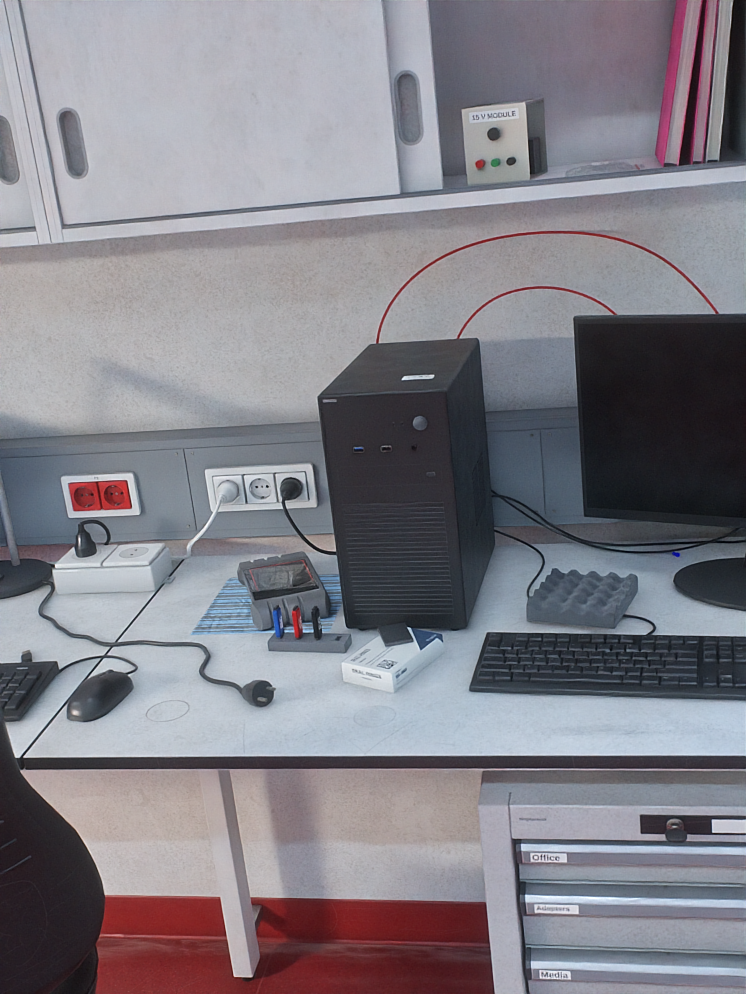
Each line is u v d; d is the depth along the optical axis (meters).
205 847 2.513
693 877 1.550
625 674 1.579
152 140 1.703
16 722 1.669
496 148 1.701
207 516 2.176
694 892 1.542
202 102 1.674
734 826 1.485
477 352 1.928
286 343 2.115
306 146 1.671
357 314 2.076
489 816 1.542
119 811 2.519
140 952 2.571
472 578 1.828
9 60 1.693
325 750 1.511
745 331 1.674
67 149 1.736
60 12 1.665
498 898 1.582
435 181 1.678
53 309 2.165
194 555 2.287
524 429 2.026
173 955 2.550
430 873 2.442
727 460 1.748
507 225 1.984
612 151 1.895
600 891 1.562
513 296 2.022
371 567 1.773
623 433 1.807
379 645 1.706
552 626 1.774
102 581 2.071
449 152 1.936
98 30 1.665
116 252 2.110
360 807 2.417
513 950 1.606
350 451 1.719
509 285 2.016
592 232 1.965
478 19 1.863
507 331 2.043
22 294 2.166
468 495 1.812
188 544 2.107
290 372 2.132
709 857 1.500
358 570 1.781
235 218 1.715
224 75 1.657
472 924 2.464
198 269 2.096
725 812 1.484
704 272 1.958
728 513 1.775
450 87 1.903
